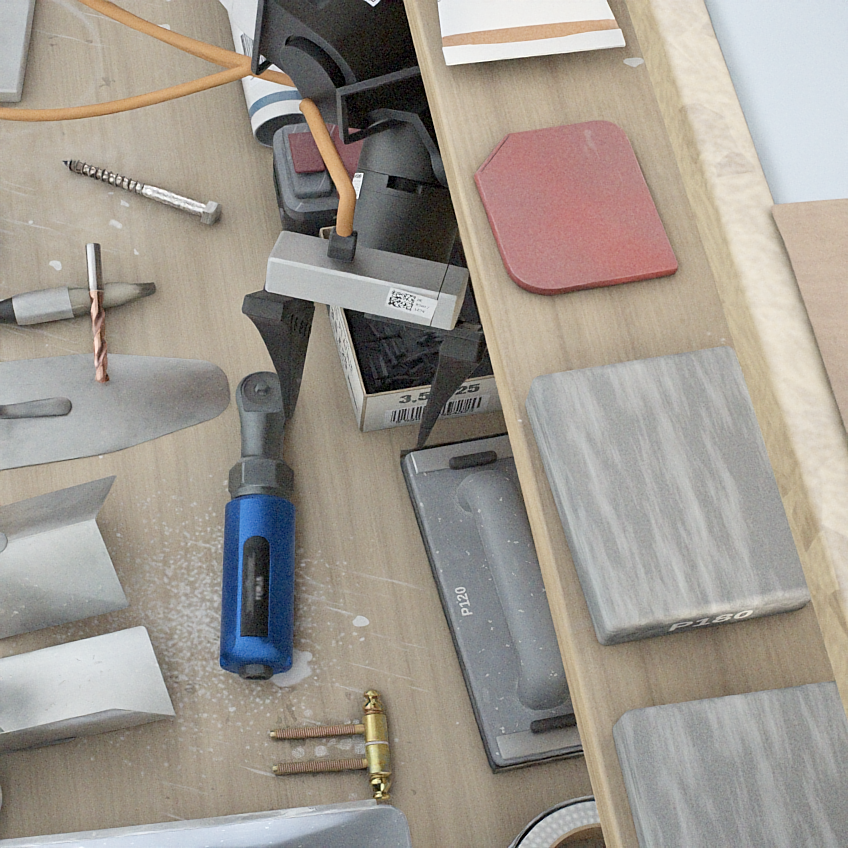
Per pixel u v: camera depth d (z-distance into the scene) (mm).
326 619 1141
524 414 646
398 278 868
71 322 1237
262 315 924
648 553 595
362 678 1124
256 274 1259
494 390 1179
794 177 390
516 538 1100
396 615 1144
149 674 1080
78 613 1098
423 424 991
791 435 363
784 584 591
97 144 1306
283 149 1236
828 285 376
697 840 550
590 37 712
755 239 383
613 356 658
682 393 623
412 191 940
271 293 959
